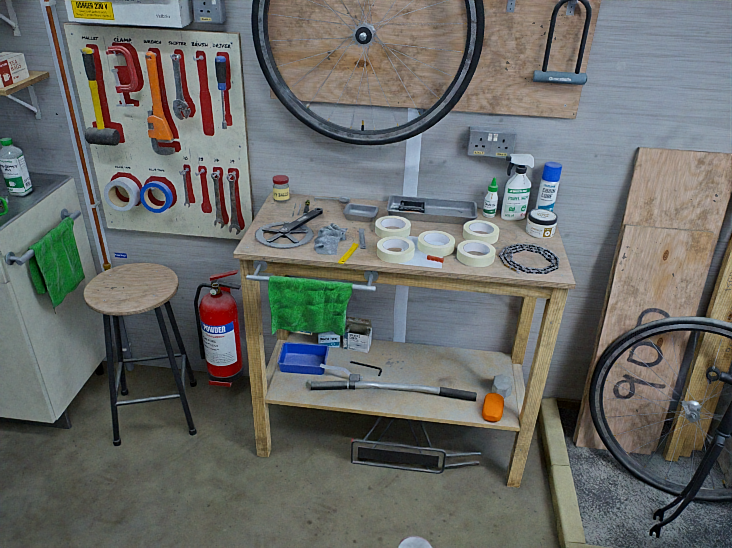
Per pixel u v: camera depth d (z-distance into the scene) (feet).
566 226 6.941
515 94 6.196
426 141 6.626
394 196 6.918
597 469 7.423
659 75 5.979
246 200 7.211
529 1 5.734
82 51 6.305
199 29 6.305
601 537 6.629
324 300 5.846
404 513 6.910
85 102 6.817
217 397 8.405
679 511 6.339
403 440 7.837
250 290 6.228
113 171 7.232
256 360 6.719
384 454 7.341
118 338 7.774
